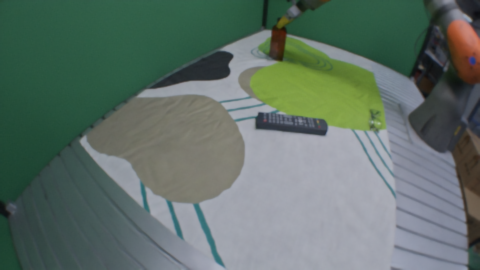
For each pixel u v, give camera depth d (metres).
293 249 0.274
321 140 0.466
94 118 0.496
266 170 0.397
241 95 0.606
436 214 0.272
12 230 0.182
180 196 0.345
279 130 0.489
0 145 0.194
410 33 0.766
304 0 0.571
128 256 0.253
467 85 0.281
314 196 0.350
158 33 0.595
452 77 0.333
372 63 1.014
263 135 0.474
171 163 0.402
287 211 0.328
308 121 0.483
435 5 0.256
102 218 0.289
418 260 0.207
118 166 0.385
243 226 0.307
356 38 1.041
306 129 0.469
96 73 0.445
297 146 0.449
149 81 0.661
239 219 0.317
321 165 0.407
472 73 0.208
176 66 0.761
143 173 0.378
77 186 0.332
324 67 0.834
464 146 0.761
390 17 0.795
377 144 0.459
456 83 0.320
